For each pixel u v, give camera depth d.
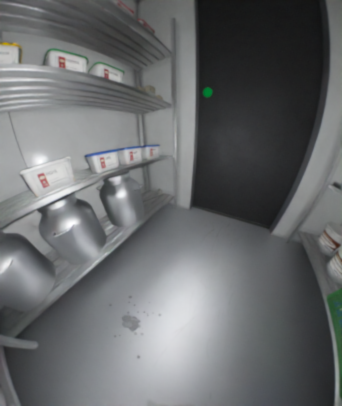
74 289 0.444
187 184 1.026
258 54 0.326
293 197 0.581
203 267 0.615
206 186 1.015
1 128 0.187
